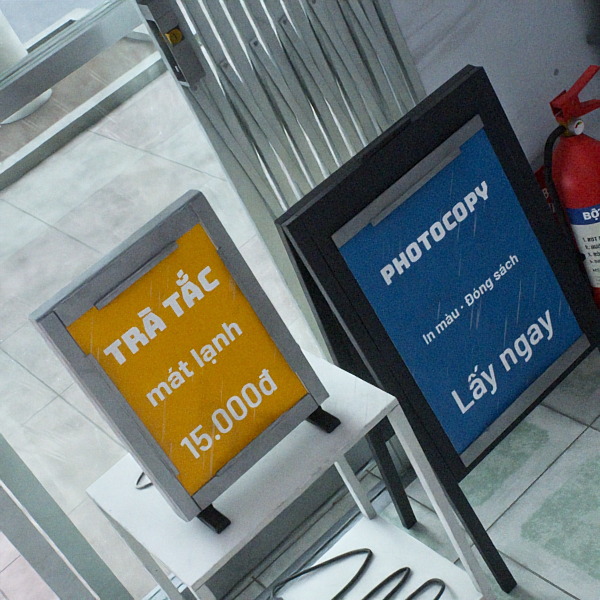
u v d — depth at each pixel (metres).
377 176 1.595
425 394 1.701
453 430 1.741
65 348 1.349
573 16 2.087
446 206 1.665
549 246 1.783
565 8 2.069
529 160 2.124
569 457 2.038
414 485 2.134
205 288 1.439
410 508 2.029
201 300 1.439
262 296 1.479
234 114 1.716
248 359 1.490
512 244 1.742
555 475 2.019
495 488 2.051
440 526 2.034
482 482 2.074
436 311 1.686
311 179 1.843
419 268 1.658
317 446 1.532
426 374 1.696
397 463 2.138
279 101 1.756
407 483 2.143
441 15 1.902
